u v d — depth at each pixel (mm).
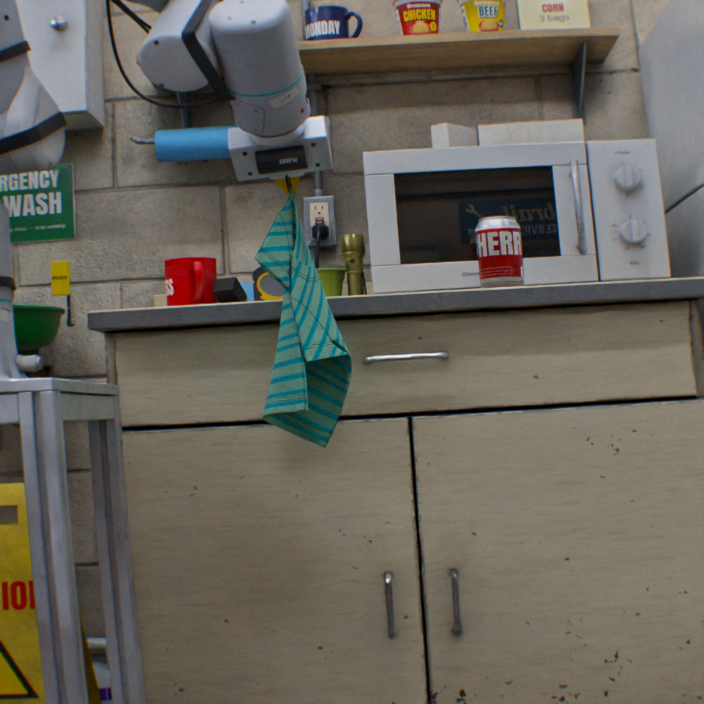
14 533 1960
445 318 1896
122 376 1907
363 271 2440
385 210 2011
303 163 1687
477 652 1863
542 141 2100
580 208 1957
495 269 1894
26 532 1963
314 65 2379
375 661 1867
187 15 1572
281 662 1872
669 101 2162
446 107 2455
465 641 1865
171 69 1576
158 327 1910
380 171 2016
